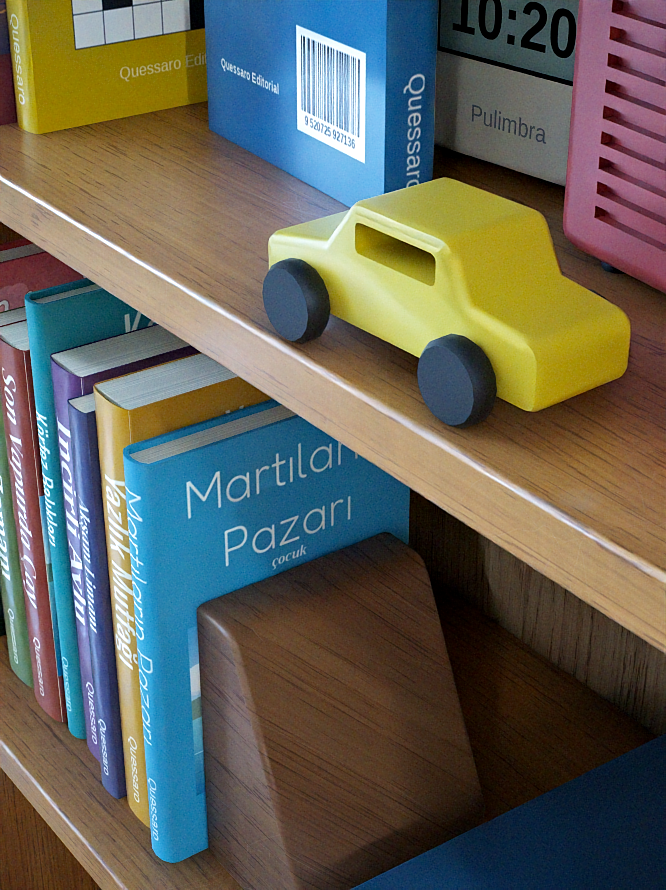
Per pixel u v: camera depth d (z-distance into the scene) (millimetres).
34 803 755
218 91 606
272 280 441
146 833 716
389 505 691
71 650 749
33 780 749
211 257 503
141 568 627
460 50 560
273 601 641
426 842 673
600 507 366
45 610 755
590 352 392
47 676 777
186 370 645
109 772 732
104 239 518
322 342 446
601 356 395
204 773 687
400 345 420
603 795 644
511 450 390
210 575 643
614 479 377
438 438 396
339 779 648
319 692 643
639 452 389
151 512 612
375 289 421
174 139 610
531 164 553
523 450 390
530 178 570
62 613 741
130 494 614
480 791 688
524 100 546
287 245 447
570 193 488
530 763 759
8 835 971
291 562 668
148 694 658
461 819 682
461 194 422
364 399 418
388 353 440
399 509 696
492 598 861
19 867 987
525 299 399
